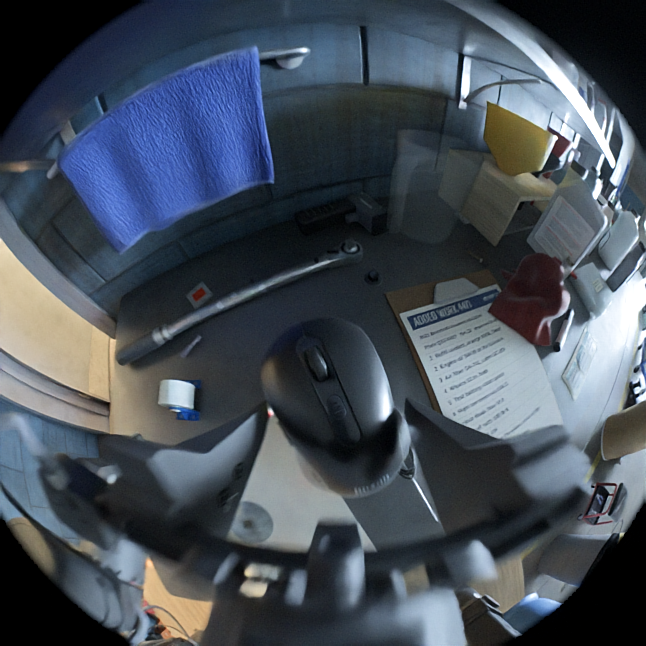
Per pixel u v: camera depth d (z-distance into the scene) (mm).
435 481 74
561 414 199
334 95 239
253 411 105
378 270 353
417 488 193
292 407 102
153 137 142
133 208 199
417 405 102
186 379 292
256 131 191
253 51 102
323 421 96
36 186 99
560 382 224
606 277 307
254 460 97
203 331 328
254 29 101
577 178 160
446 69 185
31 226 137
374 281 338
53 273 232
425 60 174
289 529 190
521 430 205
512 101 222
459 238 382
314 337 118
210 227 382
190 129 156
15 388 350
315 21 100
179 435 252
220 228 393
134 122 113
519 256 354
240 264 388
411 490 203
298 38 132
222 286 367
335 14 77
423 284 330
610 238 267
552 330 268
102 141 106
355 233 400
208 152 188
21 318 479
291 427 101
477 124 308
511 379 242
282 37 125
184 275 394
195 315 314
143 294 386
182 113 136
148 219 220
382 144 344
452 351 274
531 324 257
